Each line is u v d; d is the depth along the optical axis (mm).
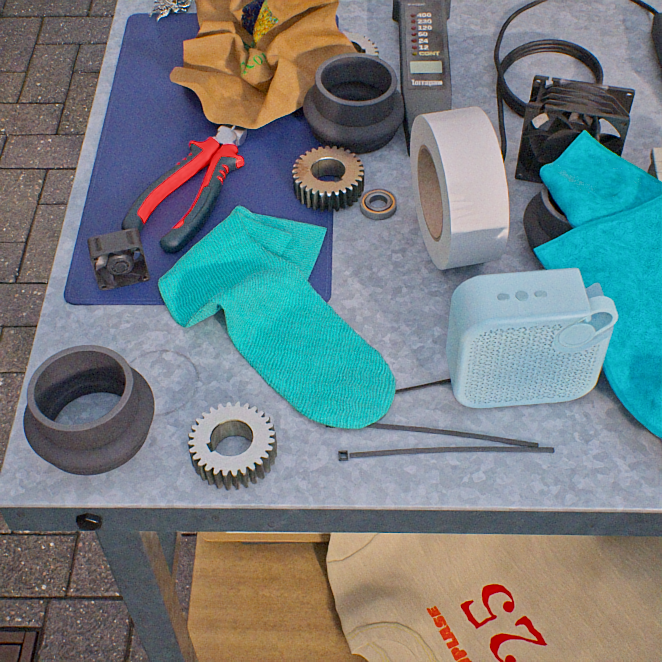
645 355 725
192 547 1555
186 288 798
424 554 1222
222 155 885
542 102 834
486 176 736
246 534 1242
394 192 876
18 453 725
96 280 819
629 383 716
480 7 1034
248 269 804
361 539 1219
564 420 731
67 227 860
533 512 700
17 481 711
